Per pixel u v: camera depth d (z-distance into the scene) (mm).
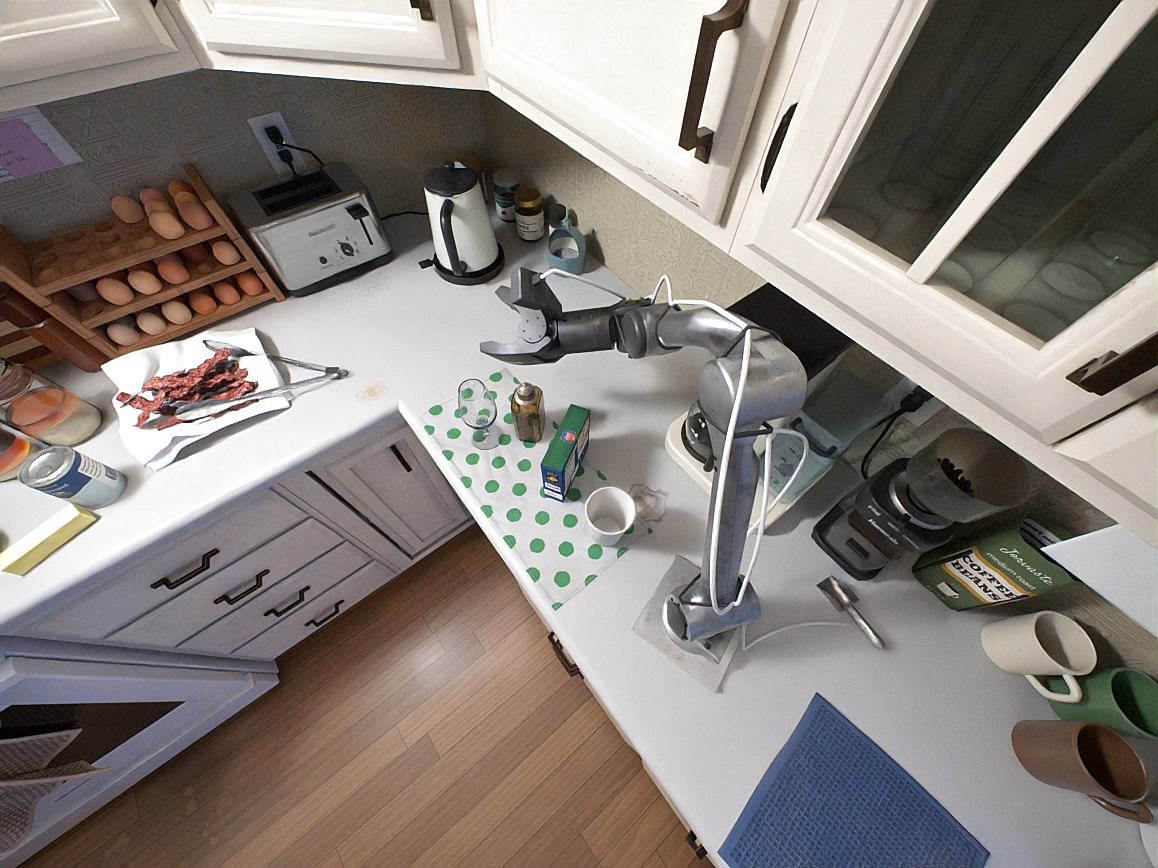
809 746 606
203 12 554
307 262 984
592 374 944
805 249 349
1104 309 238
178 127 857
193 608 946
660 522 774
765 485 398
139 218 860
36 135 753
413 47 562
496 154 1267
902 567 744
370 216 1002
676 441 814
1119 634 617
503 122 1152
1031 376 276
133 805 1245
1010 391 289
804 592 718
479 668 1451
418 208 1241
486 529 763
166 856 1191
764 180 365
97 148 810
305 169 1035
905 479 630
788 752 602
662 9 344
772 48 306
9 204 789
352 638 1486
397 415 909
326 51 577
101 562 714
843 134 289
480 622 1524
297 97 938
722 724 620
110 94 776
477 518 775
